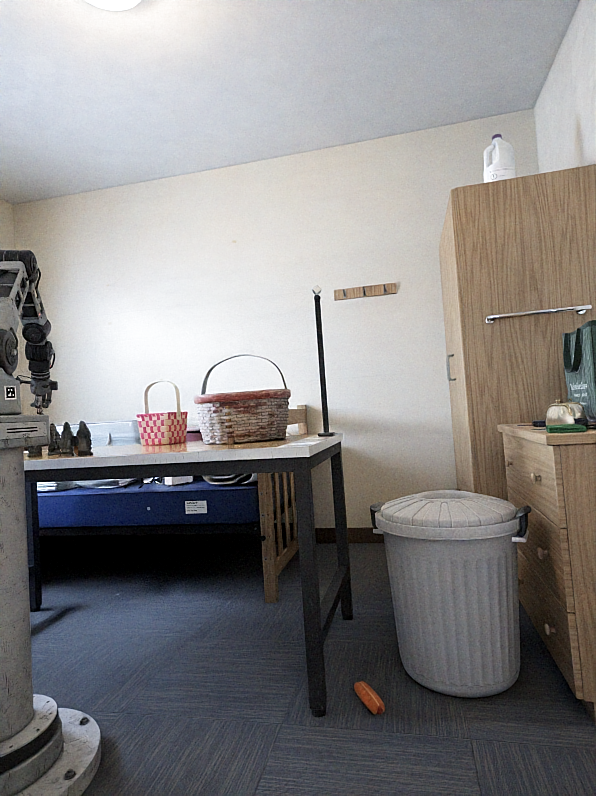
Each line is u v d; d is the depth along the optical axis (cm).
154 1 211.5
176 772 126.1
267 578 233.4
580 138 236.3
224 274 349.8
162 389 358.7
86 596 259.9
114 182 363.3
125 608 238.9
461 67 265.3
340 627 201.7
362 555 297.8
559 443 135.9
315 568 146.2
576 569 135.3
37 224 384.2
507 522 146.1
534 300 220.0
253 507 237.1
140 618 225.4
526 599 187.9
